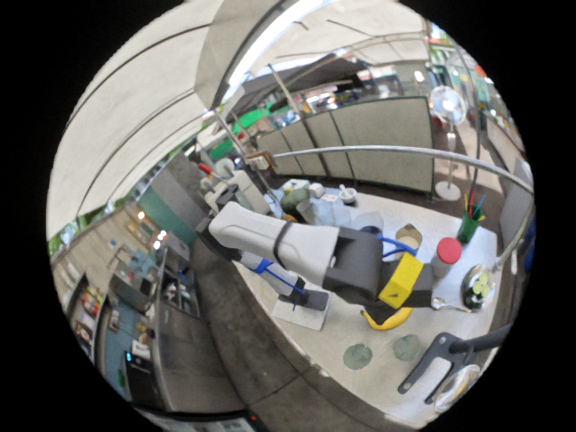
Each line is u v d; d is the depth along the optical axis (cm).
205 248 327.5
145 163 210.7
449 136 78.4
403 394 11.6
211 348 114.9
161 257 211.9
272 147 306.6
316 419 40.3
